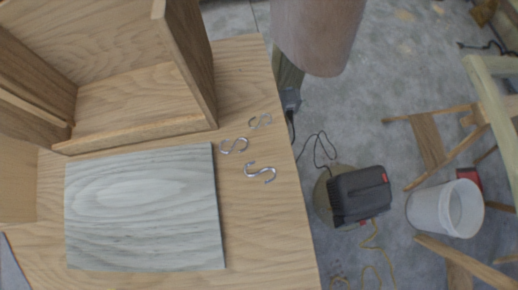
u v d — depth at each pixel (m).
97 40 0.330
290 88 0.683
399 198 1.156
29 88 0.287
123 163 0.375
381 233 1.105
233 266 0.353
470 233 0.767
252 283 0.345
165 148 0.383
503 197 1.136
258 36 0.480
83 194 0.357
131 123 0.410
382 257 1.068
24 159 0.359
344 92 1.335
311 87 1.341
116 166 0.373
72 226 0.340
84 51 0.344
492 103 0.501
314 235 1.110
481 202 0.795
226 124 0.421
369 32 1.488
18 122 0.262
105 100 0.425
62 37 0.291
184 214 0.352
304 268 0.352
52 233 0.356
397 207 1.143
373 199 0.800
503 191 1.148
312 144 1.242
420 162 1.214
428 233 1.095
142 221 0.348
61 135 0.372
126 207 0.353
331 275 1.050
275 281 0.346
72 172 0.369
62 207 0.373
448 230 0.790
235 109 0.430
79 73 0.397
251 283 0.345
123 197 0.358
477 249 1.047
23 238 0.348
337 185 0.835
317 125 1.273
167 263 0.330
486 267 0.625
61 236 0.356
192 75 0.238
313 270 0.351
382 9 1.576
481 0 1.608
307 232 0.369
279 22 0.346
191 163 0.376
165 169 0.372
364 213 0.825
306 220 0.375
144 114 0.415
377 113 1.299
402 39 1.484
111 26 0.312
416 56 1.441
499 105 0.500
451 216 0.980
